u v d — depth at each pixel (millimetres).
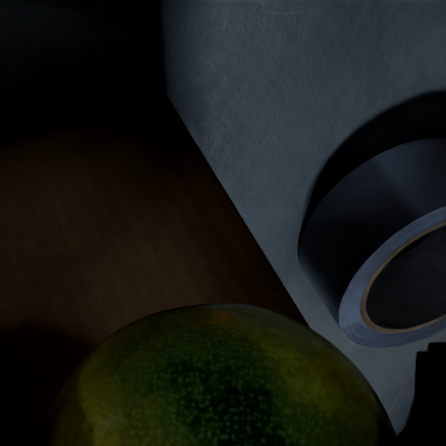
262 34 470
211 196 428
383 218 537
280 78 493
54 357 379
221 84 481
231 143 510
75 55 438
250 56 476
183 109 483
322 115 521
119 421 169
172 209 424
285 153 530
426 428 175
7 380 176
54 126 458
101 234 416
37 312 392
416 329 601
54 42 430
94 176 436
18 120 450
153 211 423
